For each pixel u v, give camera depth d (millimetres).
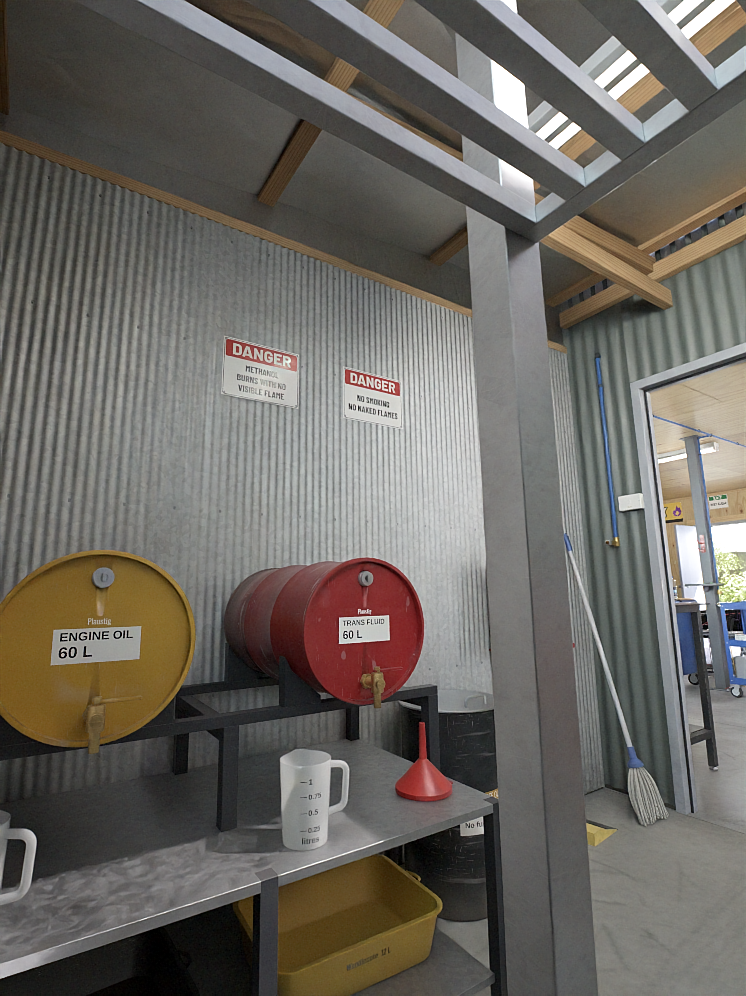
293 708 1262
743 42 1560
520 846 202
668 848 1994
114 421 1611
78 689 937
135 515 1605
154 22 150
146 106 1629
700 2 1163
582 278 2845
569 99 177
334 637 1240
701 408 4602
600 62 1303
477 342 250
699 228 2472
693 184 2142
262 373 1920
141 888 908
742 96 176
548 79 170
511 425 227
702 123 186
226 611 1670
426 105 179
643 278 2415
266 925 922
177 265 1808
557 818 197
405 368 2328
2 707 857
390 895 1458
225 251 1923
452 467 2390
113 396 1625
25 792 1338
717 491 8674
